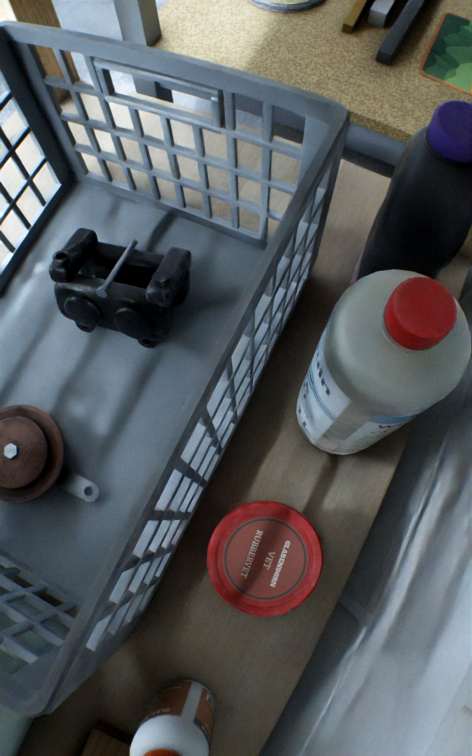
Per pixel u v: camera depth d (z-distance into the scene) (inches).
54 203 20.93
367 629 16.12
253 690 16.41
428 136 11.87
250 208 17.86
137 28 22.86
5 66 14.38
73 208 21.09
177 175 17.96
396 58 23.58
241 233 19.77
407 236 12.74
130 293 16.98
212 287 19.84
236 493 18.25
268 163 15.06
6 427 17.42
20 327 19.73
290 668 16.57
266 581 14.86
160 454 9.62
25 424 17.43
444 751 7.78
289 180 21.59
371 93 22.90
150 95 27.73
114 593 11.13
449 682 9.17
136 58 12.80
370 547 21.03
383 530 20.33
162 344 19.30
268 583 14.84
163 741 11.79
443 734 8.30
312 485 18.22
